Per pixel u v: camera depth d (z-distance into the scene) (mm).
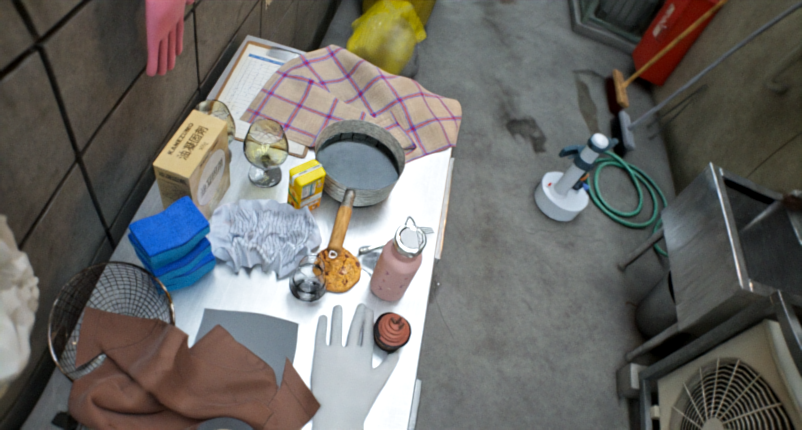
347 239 938
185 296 802
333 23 2616
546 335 1866
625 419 1746
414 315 883
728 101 2229
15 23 468
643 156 2639
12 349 428
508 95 2635
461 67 2672
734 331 1354
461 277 1918
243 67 1121
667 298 1796
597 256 2151
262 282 848
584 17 3129
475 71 2682
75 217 699
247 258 829
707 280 1510
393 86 1131
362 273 905
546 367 1791
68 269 714
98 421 580
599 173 2463
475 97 2557
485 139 2396
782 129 1849
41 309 656
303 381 769
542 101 2680
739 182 1627
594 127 2667
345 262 893
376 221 977
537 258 2063
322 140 990
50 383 671
